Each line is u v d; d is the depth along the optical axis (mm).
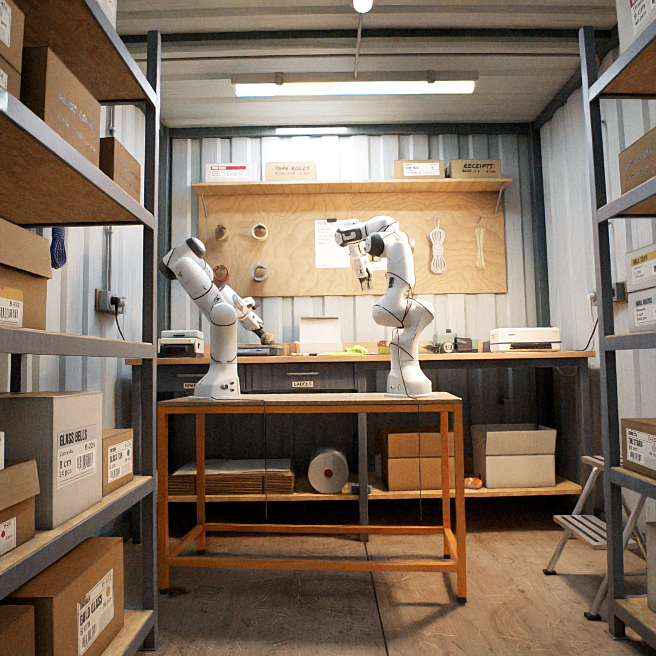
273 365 2569
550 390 3177
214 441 3207
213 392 2082
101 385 2421
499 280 3261
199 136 3313
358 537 2577
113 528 2466
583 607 1769
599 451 2642
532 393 3242
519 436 2627
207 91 2880
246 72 2735
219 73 2736
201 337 2904
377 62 2628
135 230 2870
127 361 2533
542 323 3206
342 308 3273
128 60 1431
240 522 2855
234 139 3338
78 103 1250
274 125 3317
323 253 3272
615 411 1605
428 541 2496
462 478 1865
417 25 2333
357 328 3254
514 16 2270
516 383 3230
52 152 1032
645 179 1443
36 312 1043
